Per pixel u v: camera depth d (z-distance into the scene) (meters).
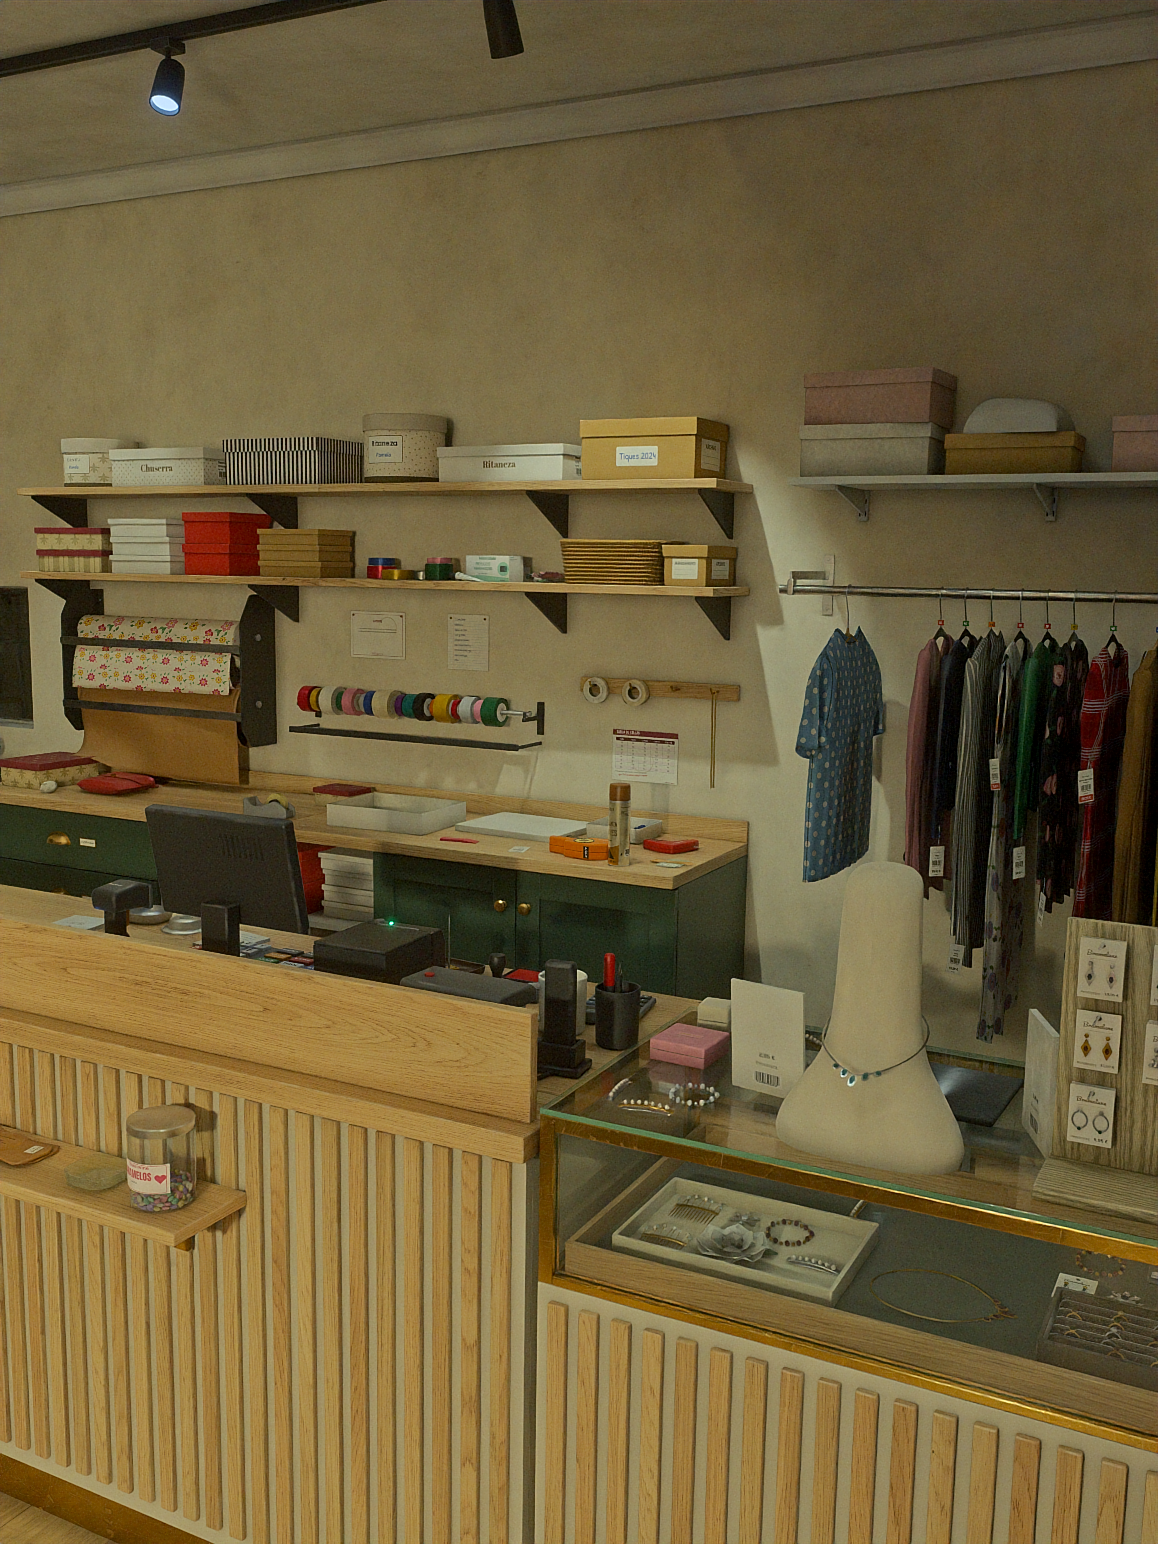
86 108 4.095
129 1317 2.336
